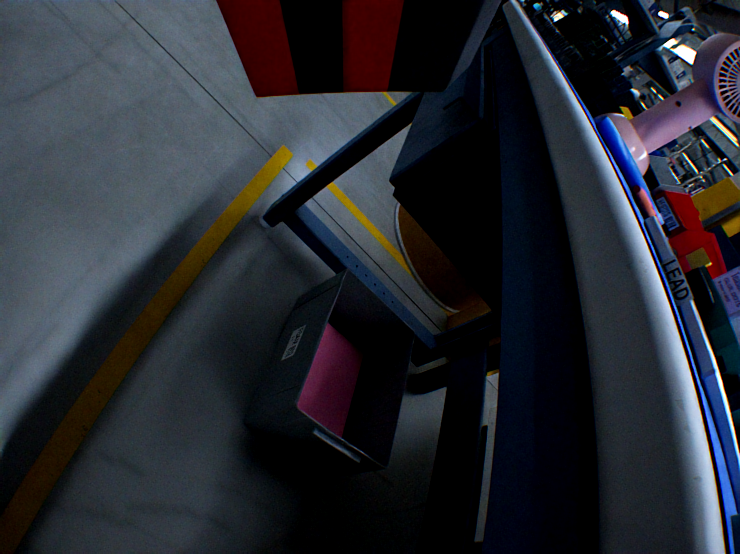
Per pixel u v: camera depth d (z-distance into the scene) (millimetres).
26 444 627
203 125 1287
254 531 866
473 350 1335
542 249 259
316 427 887
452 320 1785
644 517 85
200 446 877
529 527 142
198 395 928
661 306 128
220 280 1106
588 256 168
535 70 377
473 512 1416
